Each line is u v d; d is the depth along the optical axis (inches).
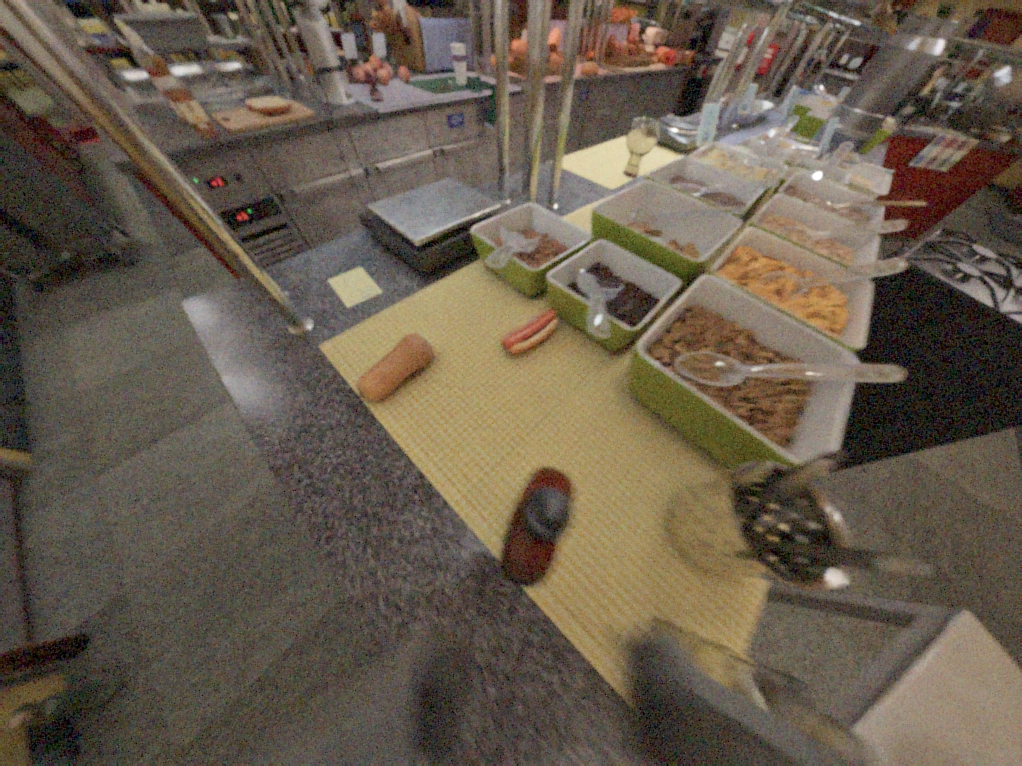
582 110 89.88
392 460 14.94
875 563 8.19
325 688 33.13
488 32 66.12
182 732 29.98
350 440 15.34
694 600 12.45
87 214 65.59
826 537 9.90
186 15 75.66
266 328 19.14
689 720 1.99
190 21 71.65
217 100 47.86
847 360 15.32
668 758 2.03
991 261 33.10
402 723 2.04
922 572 7.23
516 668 10.83
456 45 60.80
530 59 23.08
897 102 42.34
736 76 161.65
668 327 18.39
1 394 46.45
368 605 11.54
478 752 9.51
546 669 10.88
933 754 11.08
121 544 39.00
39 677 29.61
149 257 73.68
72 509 40.75
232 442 48.47
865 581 43.72
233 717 31.04
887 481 53.64
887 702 11.95
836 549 9.26
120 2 102.53
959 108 96.01
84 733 29.10
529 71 23.74
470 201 23.78
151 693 31.37
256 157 44.11
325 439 15.25
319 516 13.20
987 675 12.64
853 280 20.36
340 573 12.06
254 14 41.19
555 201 30.94
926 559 46.10
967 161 89.04
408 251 21.82
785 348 17.44
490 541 13.18
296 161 48.09
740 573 10.42
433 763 2.06
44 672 30.17
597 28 97.87
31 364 53.50
